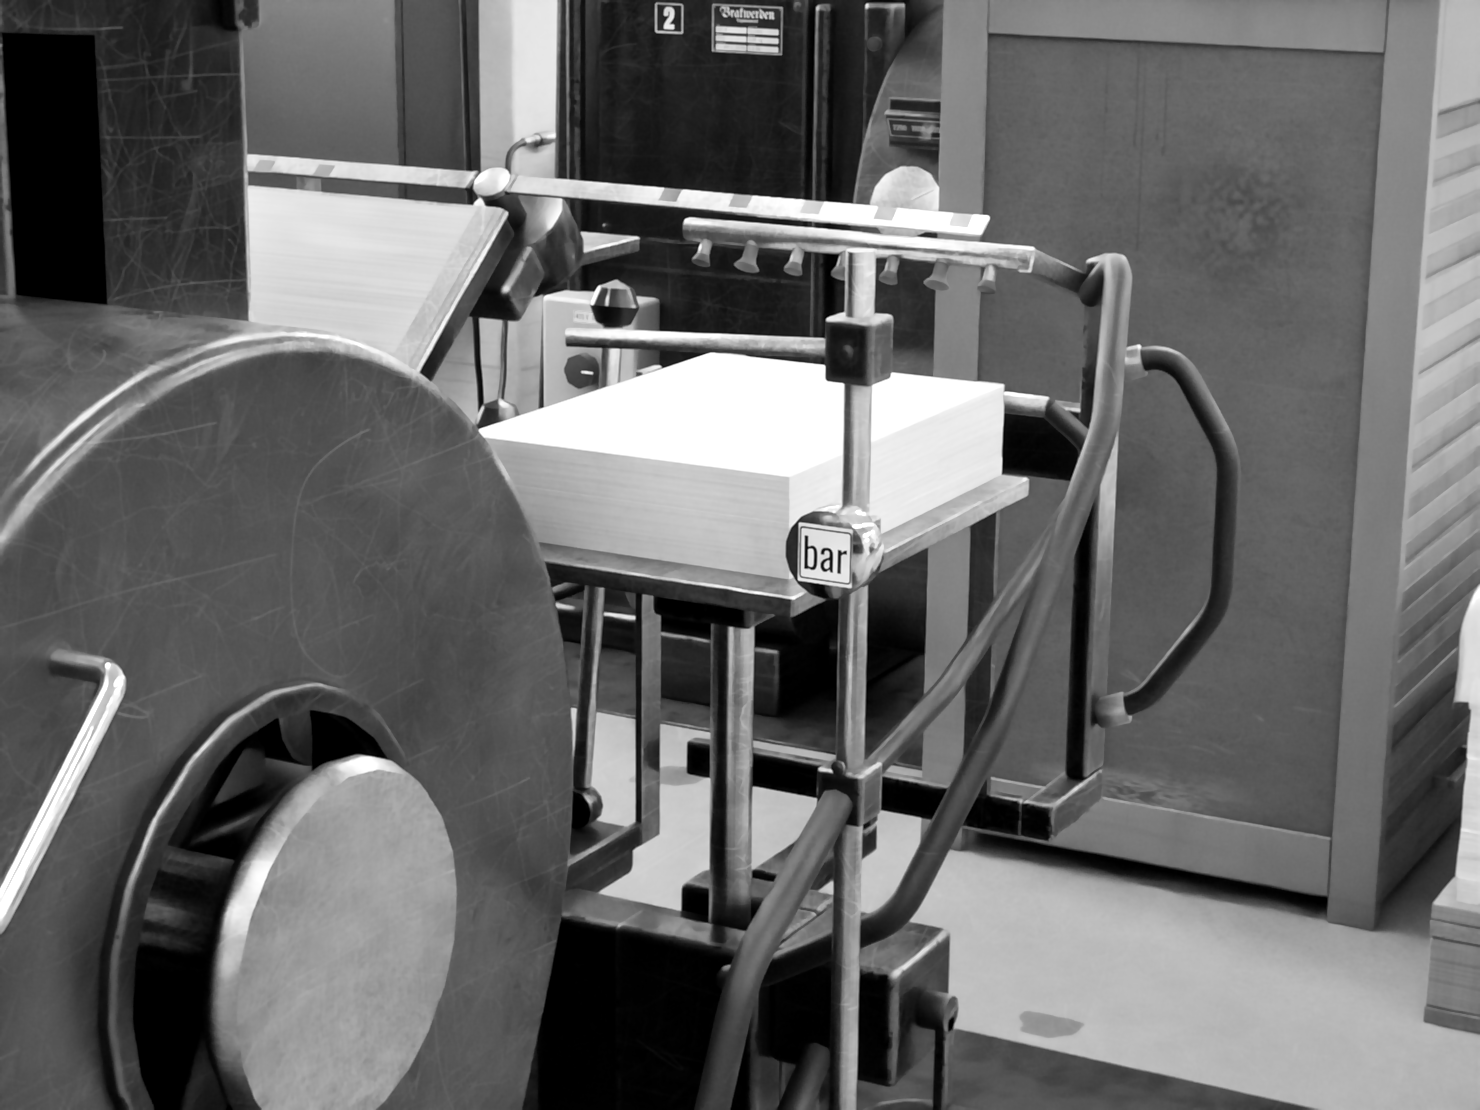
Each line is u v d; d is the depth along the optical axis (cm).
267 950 148.0
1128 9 313.2
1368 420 310.6
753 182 406.8
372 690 162.7
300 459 153.8
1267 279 312.9
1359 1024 298.7
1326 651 319.1
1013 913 327.3
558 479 194.8
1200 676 326.9
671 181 413.0
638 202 219.3
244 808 194.5
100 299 176.0
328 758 182.6
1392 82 301.4
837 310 405.3
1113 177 318.7
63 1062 143.0
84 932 143.1
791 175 403.7
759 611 185.1
